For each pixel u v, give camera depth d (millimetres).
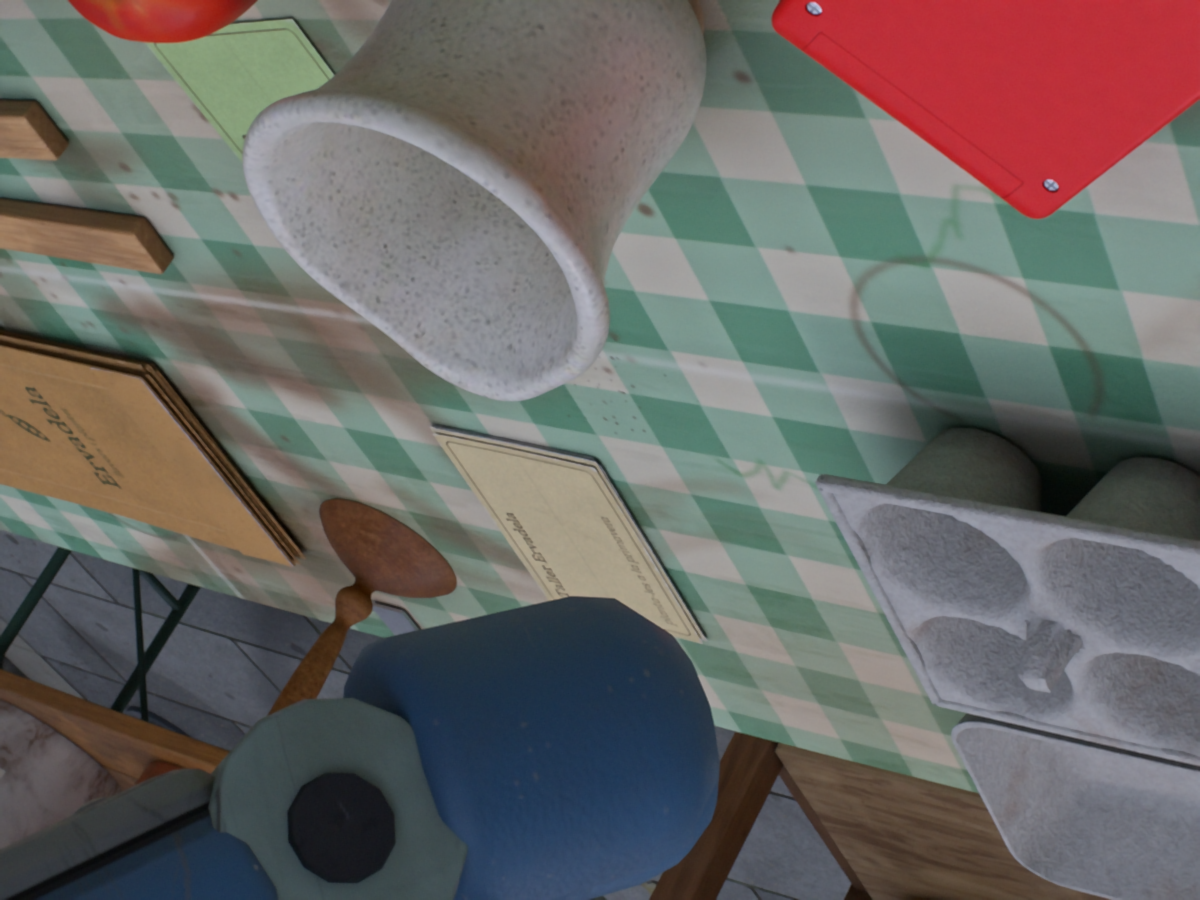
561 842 114
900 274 496
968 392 523
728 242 520
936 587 550
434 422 686
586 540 699
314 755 110
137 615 2887
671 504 653
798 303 527
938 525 553
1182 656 509
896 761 735
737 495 627
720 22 451
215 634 3619
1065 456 525
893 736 718
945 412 536
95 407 804
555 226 397
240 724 4034
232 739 4158
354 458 742
